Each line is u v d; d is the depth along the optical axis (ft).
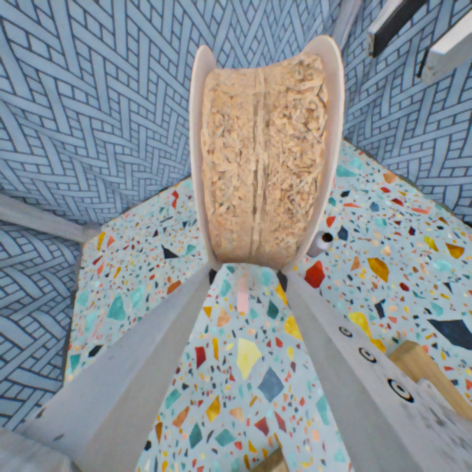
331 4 0.996
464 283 0.793
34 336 0.850
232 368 0.789
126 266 1.184
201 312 0.942
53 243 1.140
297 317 0.188
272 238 0.184
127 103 0.880
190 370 0.812
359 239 0.997
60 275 1.105
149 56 0.780
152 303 1.015
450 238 0.909
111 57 0.728
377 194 1.133
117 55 0.735
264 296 0.929
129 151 1.122
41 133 0.798
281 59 1.160
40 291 0.970
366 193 1.152
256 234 0.185
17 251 0.936
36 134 0.800
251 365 0.782
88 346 0.948
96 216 1.353
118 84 0.804
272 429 0.663
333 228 1.062
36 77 0.645
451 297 0.775
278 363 0.769
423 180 1.072
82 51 0.656
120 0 0.617
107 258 1.251
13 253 0.917
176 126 1.135
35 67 0.622
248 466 0.623
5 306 0.797
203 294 0.228
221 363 0.806
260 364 0.779
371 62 1.088
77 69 0.702
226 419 0.701
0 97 0.635
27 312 0.851
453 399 0.581
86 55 0.669
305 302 0.165
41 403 0.763
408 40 0.891
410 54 0.892
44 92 0.694
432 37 0.791
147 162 1.254
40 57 0.622
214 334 0.875
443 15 0.736
